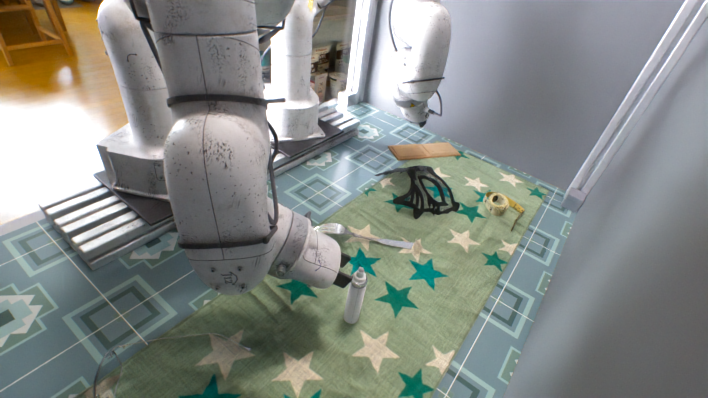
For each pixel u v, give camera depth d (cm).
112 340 44.2
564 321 37.9
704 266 17.7
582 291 37.8
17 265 50.2
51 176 177.1
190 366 43.1
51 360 41.3
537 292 60.7
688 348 15.3
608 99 74.1
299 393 42.6
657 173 35.4
